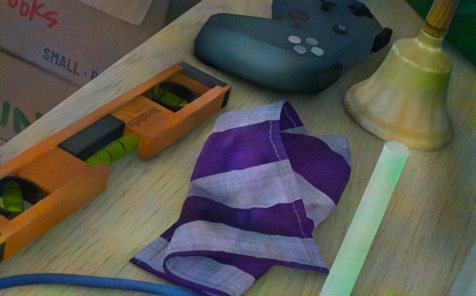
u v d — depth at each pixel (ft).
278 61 2.079
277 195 1.777
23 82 4.849
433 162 2.115
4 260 1.509
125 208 1.701
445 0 2.056
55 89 4.795
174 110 1.941
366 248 1.172
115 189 1.739
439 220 1.928
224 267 1.600
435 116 2.156
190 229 1.632
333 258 1.736
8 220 1.519
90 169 1.672
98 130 1.788
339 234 1.802
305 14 2.199
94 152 1.776
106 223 1.653
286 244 1.702
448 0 2.054
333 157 1.845
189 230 1.629
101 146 1.790
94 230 1.629
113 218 1.669
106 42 4.513
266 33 2.141
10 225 1.495
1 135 5.057
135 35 4.429
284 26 2.188
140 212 1.703
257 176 1.782
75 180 1.635
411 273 1.757
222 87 2.029
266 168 1.772
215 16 2.193
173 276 1.560
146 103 1.919
